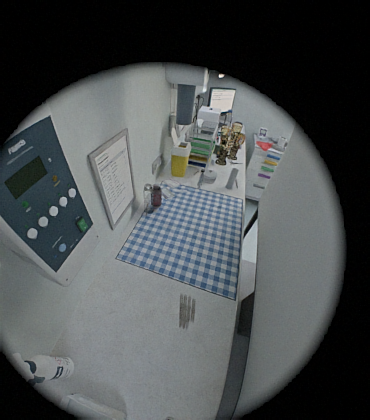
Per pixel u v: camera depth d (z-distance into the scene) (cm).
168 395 45.2
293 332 35.5
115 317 58.9
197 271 69.9
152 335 55.6
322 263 33.1
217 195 100.0
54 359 40.7
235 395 90.5
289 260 48.4
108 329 56.5
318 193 40.3
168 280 67.5
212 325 57.5
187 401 44.2
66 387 45.1
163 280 67.5
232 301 62.5
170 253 75.1
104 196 56.4
